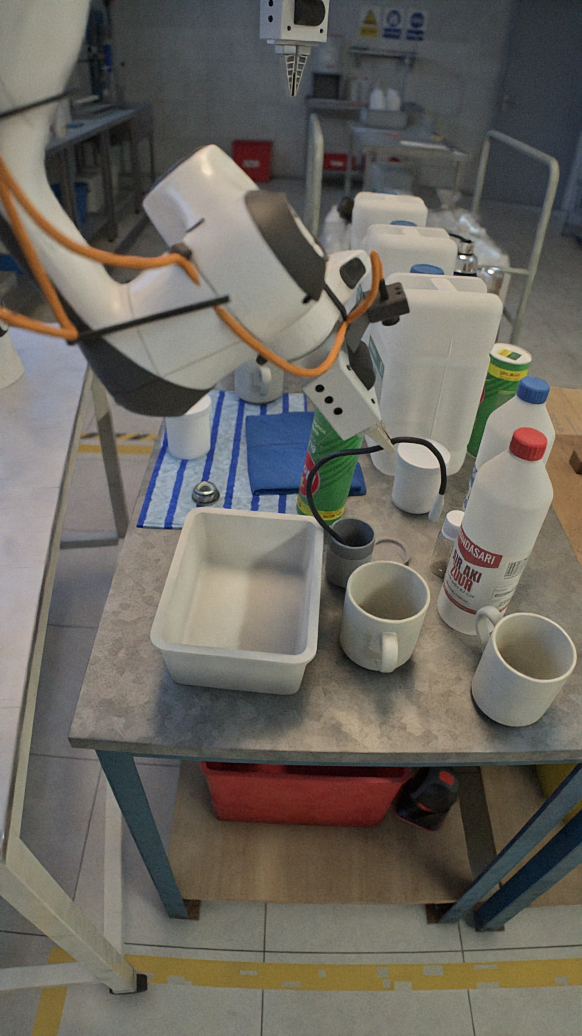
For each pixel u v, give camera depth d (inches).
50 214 13.75
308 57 221.62
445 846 43.32
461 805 52.03
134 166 189.34
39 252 13.79
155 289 15.14
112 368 15.64
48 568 29.23
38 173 13.33
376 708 24.32
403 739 23.27
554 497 40.57
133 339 15.38
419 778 44.40
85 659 62.48
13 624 25.54
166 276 15.06
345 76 226.07
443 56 219.70
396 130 155.81
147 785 52.47
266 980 40.86
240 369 39.86
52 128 126.82
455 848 43.20
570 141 225.18
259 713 23.96
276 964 41.75
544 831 30.56
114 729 23.04
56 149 119.77
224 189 15.38
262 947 42.66
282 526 28.37
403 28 213.70
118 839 41.08
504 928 43.91
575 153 227.85
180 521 32.17
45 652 62.80
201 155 16.02
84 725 23.07
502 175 238.32
